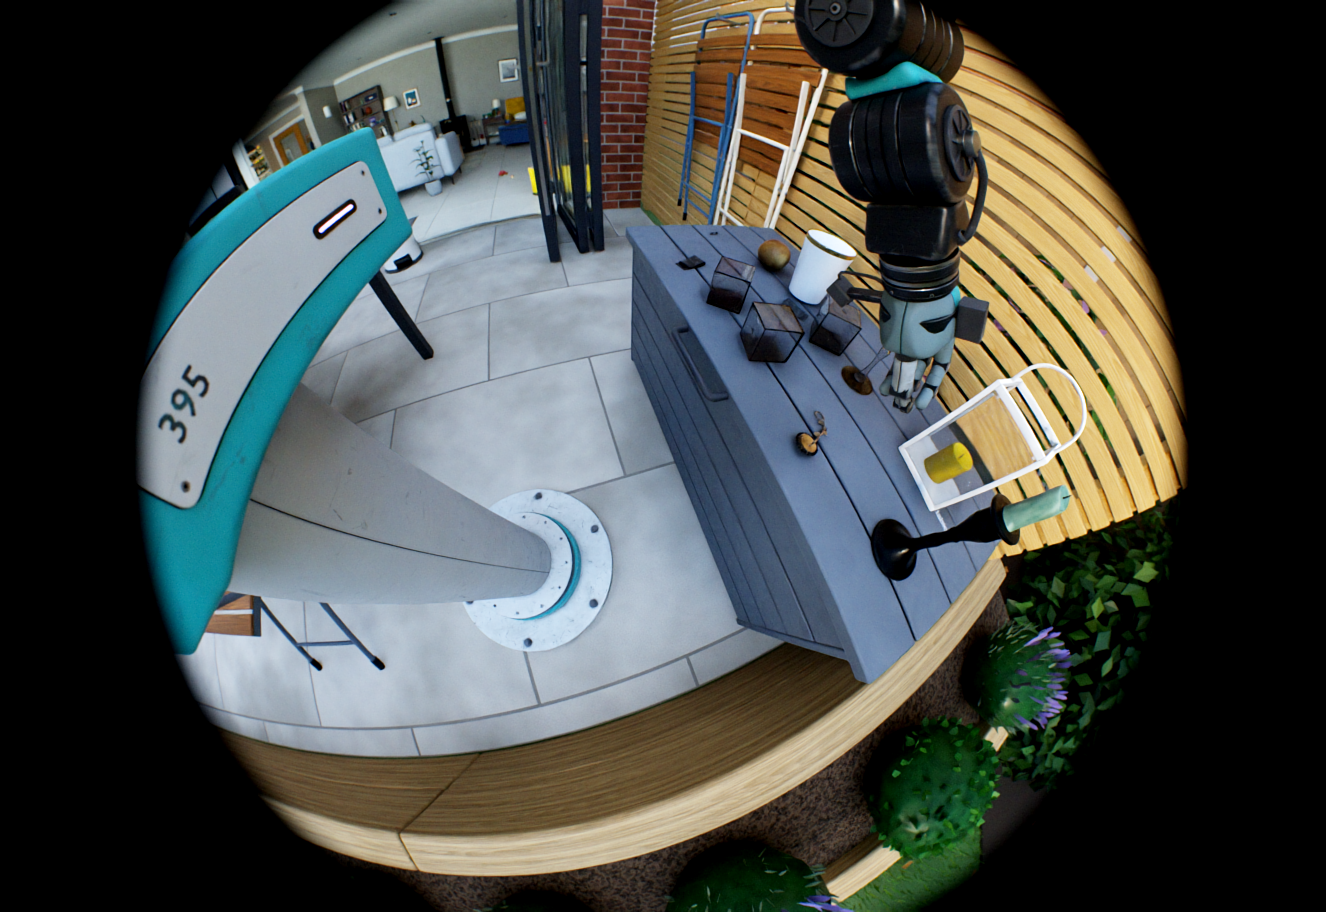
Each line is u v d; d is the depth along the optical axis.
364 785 0.282
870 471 0.409
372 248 0.105
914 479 0.413
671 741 0.459
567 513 0.826
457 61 2.181
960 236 0.105
